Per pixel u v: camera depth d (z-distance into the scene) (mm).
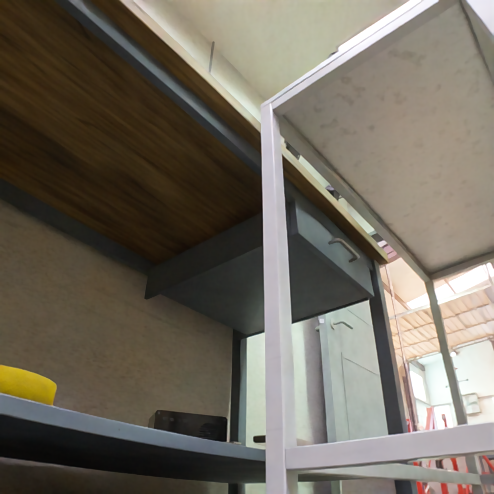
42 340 1048
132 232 1255
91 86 820
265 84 2871
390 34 705
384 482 1925
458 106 860
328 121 914
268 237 679
